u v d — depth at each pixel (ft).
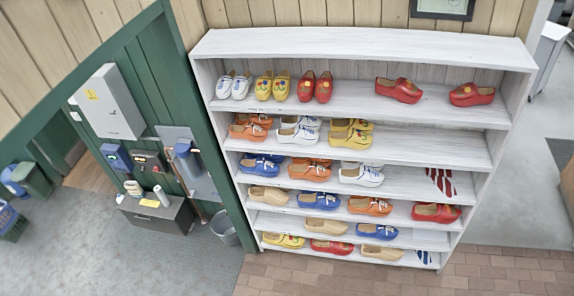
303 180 6.277
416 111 4.505
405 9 4.250
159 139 7.445
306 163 6.217
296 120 5.906
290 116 6.143
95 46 3.031
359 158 5.300
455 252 7.970
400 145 5.331
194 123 5.528
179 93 5.097
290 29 4.757
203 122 5.457
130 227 9.933
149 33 5.560
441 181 5.780
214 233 9.443
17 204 11.299
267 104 5.044
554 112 10.961
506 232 8.050
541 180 8.983
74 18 2.713
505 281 7.139
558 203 8.322
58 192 11.468
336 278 8.025
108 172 9.644
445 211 5.904
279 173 6.479
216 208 9.489
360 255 7.897
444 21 4.207
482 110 4.348
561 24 15.507
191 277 8.521
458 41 4.022
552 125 10.510
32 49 2.339
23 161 10.752
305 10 4.648
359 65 5.019
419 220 6.186
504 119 4.163
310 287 7.953
